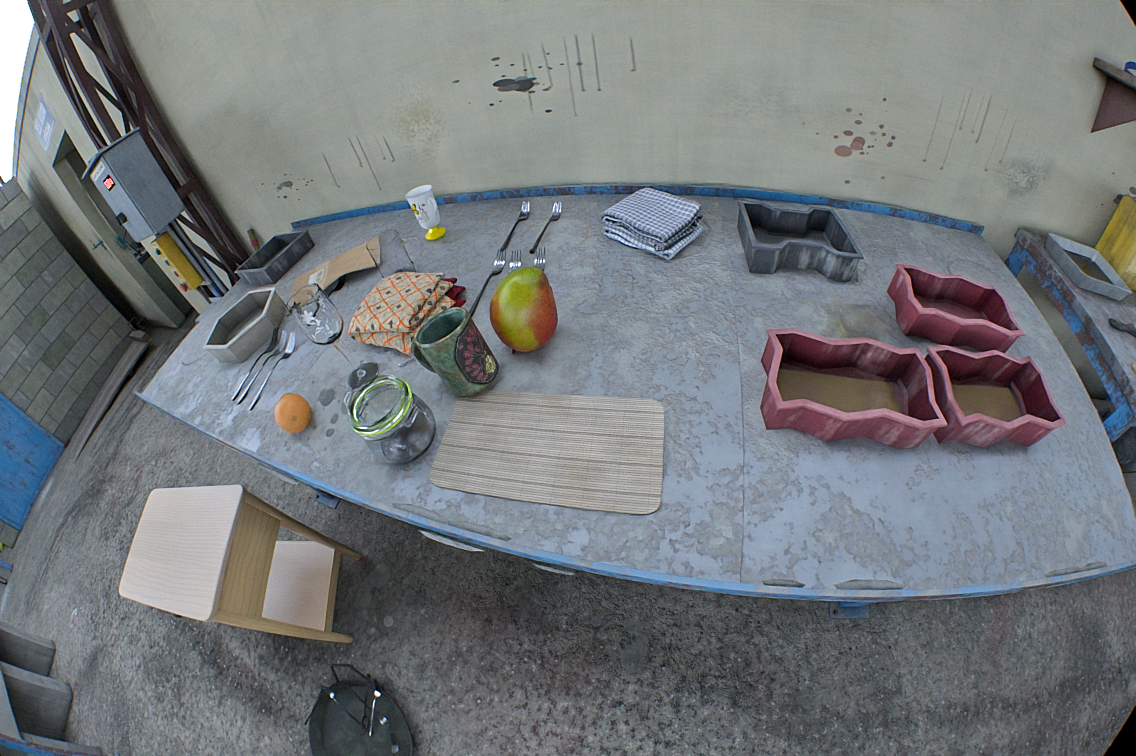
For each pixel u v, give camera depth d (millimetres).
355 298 838
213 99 936
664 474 445
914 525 323
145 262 2511
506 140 947
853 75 562
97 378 2486
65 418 2118
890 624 749
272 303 827
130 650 923
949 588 247
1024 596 592
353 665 954
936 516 319
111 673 822
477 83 830
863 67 538
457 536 426
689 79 707
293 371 706
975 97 447
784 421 433
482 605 1059
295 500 1408
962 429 344
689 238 723
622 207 749
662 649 893
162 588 596
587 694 845
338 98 914
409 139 998
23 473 1589
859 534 340
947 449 364
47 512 1566
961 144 542
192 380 782
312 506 1379
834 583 315
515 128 914
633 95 774
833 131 677
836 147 702
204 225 1475
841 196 788
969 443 353
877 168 693
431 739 792
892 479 366
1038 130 394
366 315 662
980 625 619
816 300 583
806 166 768
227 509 734
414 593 1108
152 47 735
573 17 658
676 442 469
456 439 527
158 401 762
